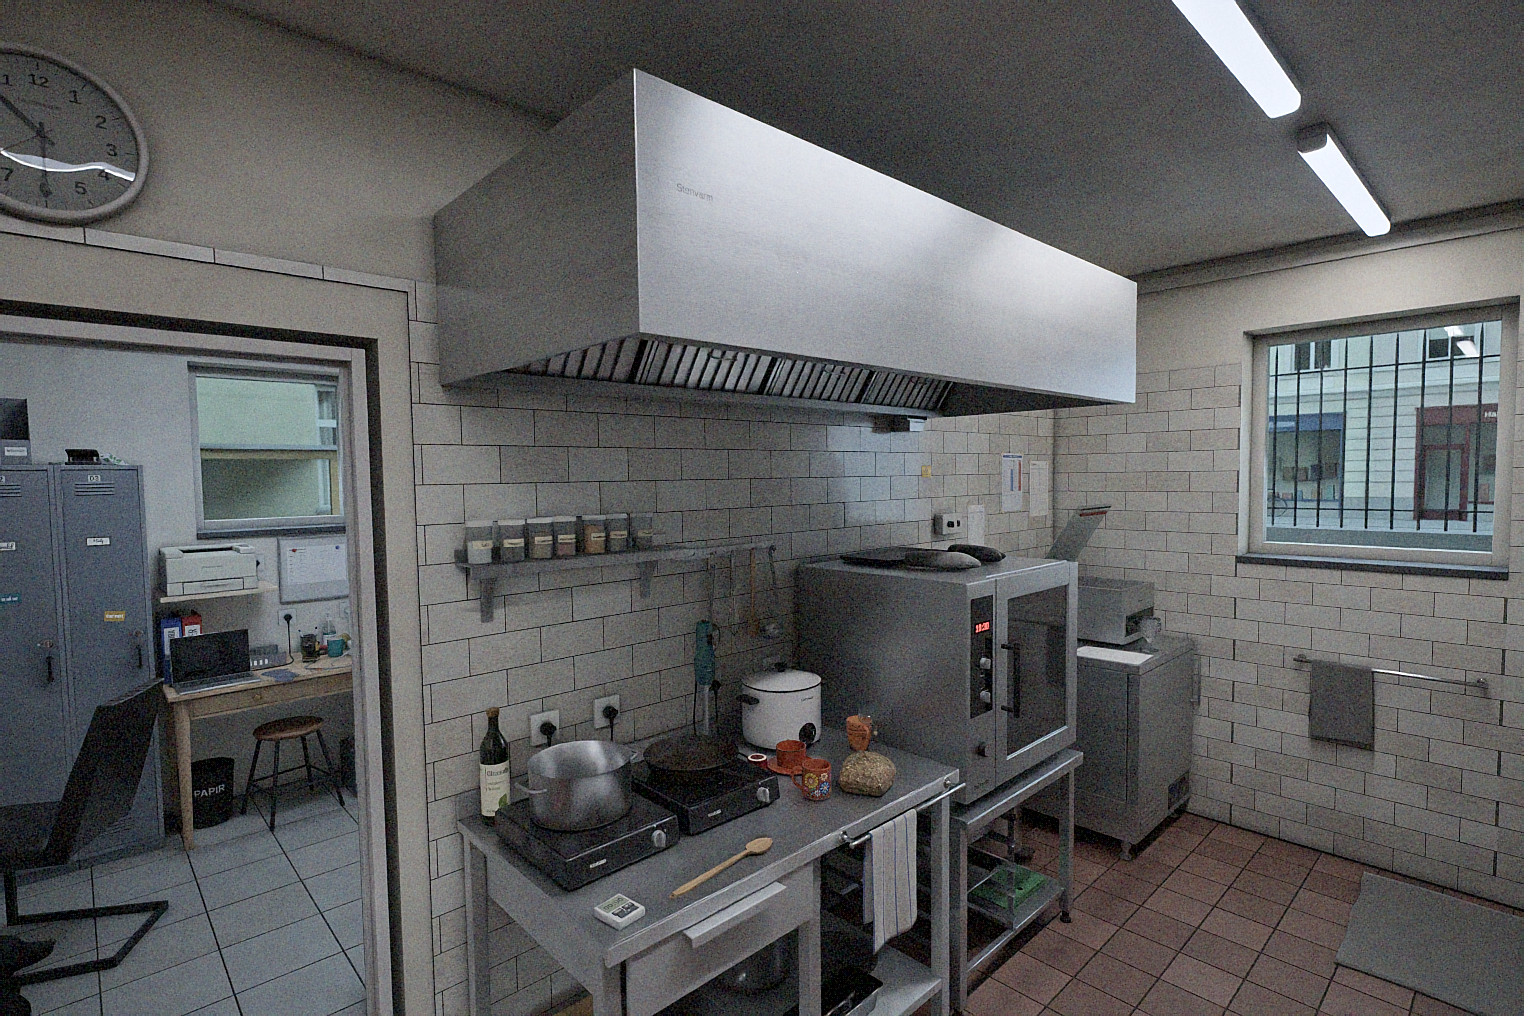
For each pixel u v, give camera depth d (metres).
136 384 3.736
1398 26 1.671
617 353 2.070
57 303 1.390
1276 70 1.757
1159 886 3.070
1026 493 3.937
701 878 1.604
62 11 1.383
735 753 2.048
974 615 2.263
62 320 1.396
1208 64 1.817
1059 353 2.230
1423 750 3.057
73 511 3.256
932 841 2.228
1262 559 3.431
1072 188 2.604
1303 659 3.289
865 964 2.284
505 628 1.999
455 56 1.737
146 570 3.431
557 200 1.390
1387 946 2.646
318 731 3.887
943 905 2.218
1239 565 3.506
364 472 1.756
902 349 1.699
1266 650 3.443
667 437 2.341
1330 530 4.936
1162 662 3.342
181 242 1.512
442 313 1.826
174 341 1.509
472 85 1.866
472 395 1.917
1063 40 1.707
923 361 1.757
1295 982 2.481
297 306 1.653
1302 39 1.717
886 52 1.746
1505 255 2.823
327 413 11.112
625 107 1.215
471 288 1.693
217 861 3.373
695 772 1.908
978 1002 2.409
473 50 1.714
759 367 2.411
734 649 2.561
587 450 2.149
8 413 3.375
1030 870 2.947
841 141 2.210
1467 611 2.941
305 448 9.443
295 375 4.363
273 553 4.157
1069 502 4.085
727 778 1.966
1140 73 1.854
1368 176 2.534
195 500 4.061
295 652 4.245
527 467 2.025
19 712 3.160
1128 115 2.073
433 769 1.881
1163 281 3.671
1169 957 2.616
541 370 1.945
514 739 2.024
